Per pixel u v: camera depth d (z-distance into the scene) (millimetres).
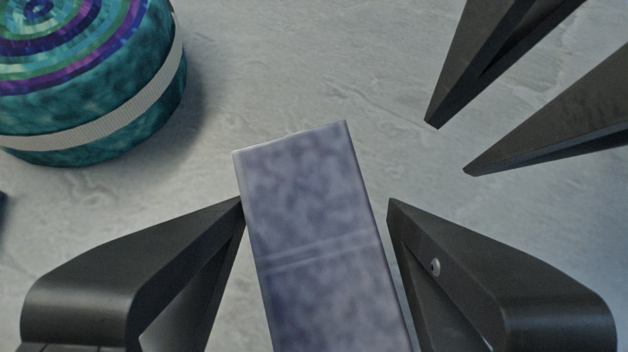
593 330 69
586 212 227
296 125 254
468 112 258
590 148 105
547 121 94
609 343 69
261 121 256
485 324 76
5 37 207
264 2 304
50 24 210
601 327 69
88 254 86
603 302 71
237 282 211
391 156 244
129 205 230
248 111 259
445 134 251
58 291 72
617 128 87
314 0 305
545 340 69
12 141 210
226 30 291
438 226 111
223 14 299
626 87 82
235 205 130
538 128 96
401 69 274
